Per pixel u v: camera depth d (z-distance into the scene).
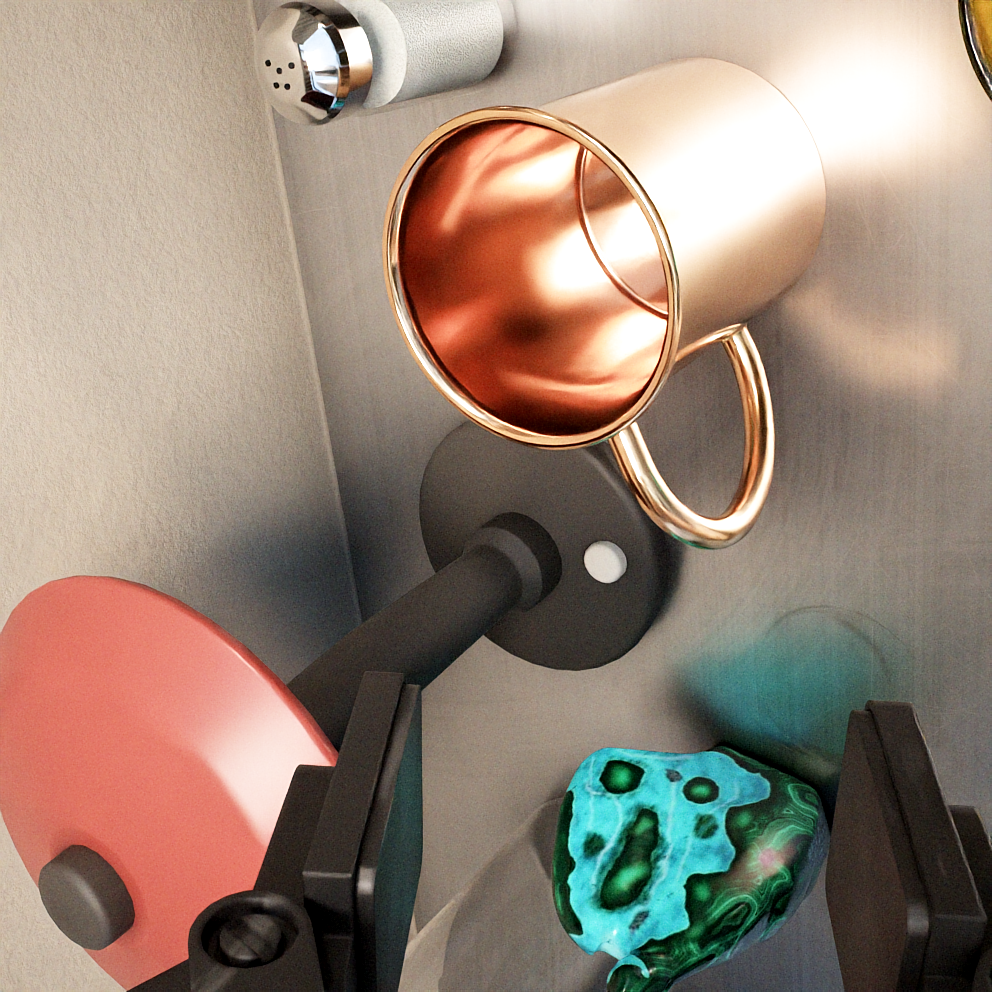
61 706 0.334
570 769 0.542
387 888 0.149
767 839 0.446
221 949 0.132
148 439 0.469
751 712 0.479
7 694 0.352
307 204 0.502
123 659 0.325
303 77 0.367
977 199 0.366
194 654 0.319
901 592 0.426
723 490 0.449
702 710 0.491
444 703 0.569
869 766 0.157
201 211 0.475
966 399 0.390
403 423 0.519
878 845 0.150
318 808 0.159
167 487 0.479
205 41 0.466
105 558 0.461
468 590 0.446
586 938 0.421
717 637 0.474
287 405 0.525
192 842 0.320
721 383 0.433
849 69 0.371
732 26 0.385
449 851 0.607
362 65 0.373
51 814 0.344
